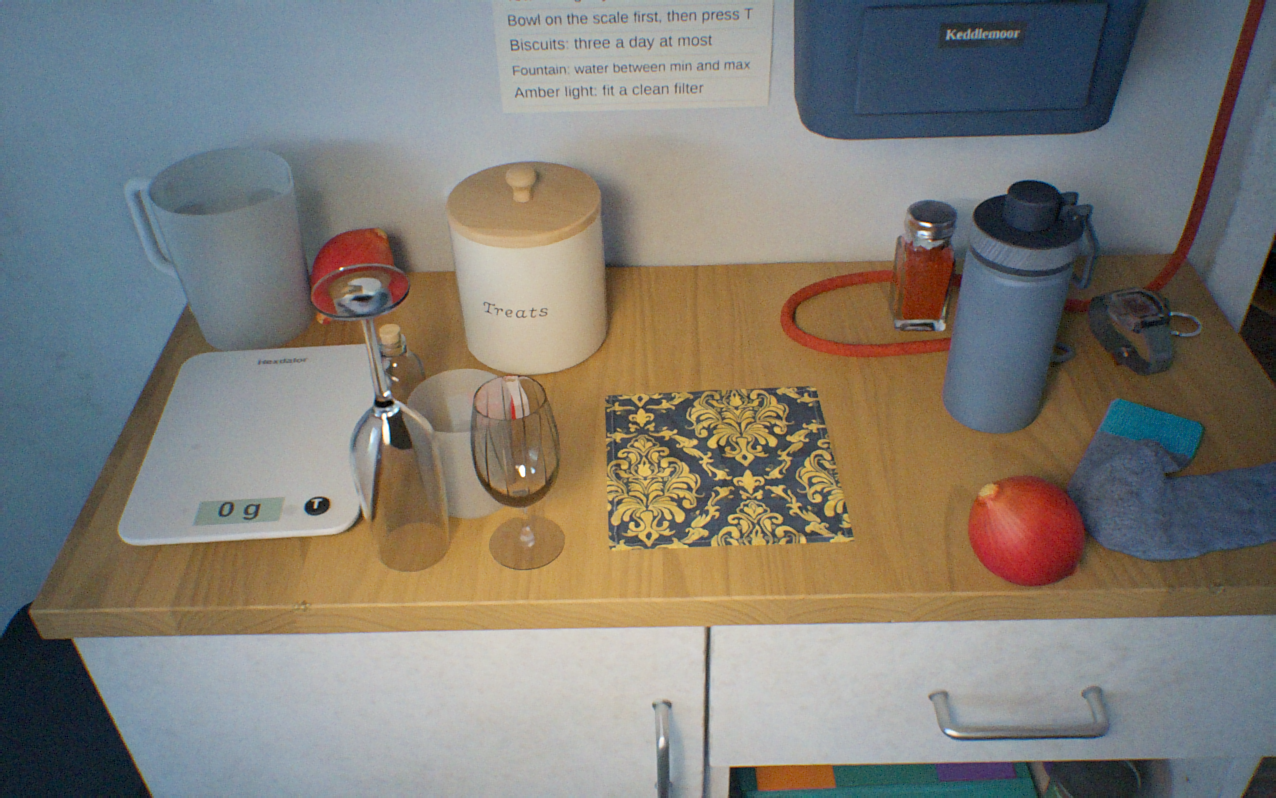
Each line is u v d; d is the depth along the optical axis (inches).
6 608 56.75
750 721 35.12
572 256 36.30
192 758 36.29
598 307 38.56
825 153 41.60
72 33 38.79
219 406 36.73
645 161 41.78
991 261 32.34
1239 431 35.60
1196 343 39.02
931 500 33.69
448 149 41.46
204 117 40.68
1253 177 41.53
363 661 33.33
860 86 33.51
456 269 37.66
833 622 31.69
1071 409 36.61
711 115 40.67
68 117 40.67
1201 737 35.67
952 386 35.77
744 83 39.85
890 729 35.38
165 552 32.92
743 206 42.93
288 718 35.01
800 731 35.44
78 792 44.20
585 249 36.62
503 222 35.93
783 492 34.05
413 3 38.18
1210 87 40.08
